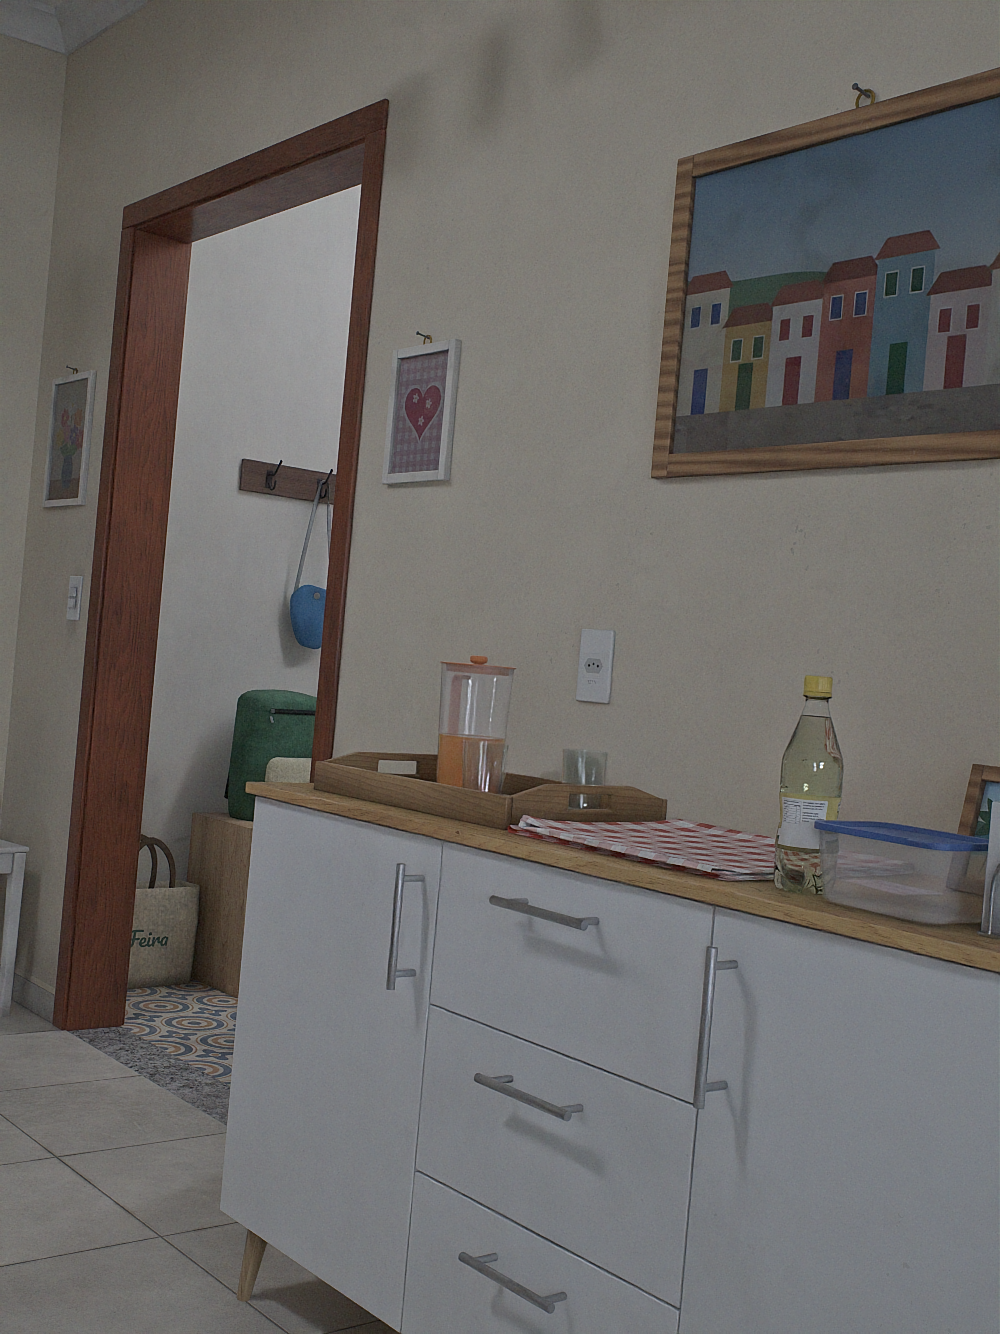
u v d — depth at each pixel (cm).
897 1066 143.8
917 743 196.8
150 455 397.0
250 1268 238.7
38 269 433.7
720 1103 160.5
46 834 409.7
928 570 197.2
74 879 391.0
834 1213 148.3
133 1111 329.9
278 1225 225.6
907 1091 142.8
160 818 467.0
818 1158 150.2
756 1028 157.4
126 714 396.6
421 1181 199.5
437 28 292.4
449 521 278.6
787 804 163.3
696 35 237.3
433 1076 199.0
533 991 184.9
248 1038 235.9
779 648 215.8
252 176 342.8
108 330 400.8
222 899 453.4
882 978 145.8
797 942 154.0
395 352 292.9
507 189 271.9
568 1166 177.9
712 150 230.5
